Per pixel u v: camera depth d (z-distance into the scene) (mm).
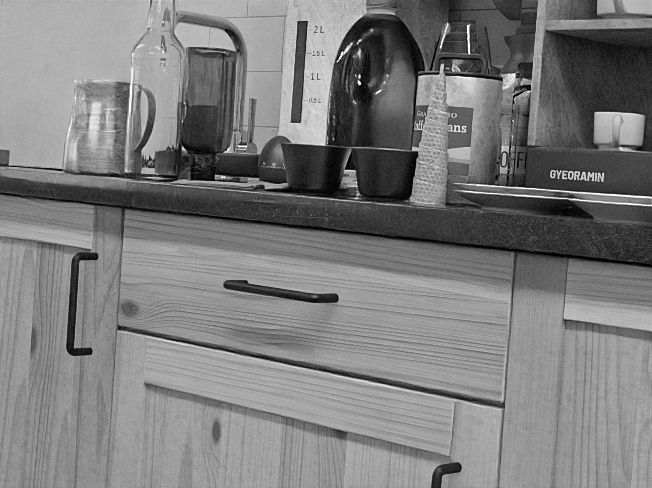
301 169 1678
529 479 1441
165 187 1791
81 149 1985
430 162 1590
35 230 2031
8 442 2082
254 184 1832
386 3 1935
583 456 1405
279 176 1891
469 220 1461
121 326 1912
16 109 3142
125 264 1890
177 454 1824
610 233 1346
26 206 2047
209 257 1776
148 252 1857
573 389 1414
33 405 2040
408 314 1553
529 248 1410
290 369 1676
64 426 1989
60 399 1996
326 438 1644
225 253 1756
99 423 1924
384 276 1577
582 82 1747
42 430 2025
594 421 1397
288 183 1701
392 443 1575
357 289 1605
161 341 1838
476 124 1667
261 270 1712
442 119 1593
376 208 1548
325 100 2188
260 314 1712
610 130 1678
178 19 2375
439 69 1714
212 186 1762
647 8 1662
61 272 1998
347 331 1614
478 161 1672
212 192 1731
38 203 2027
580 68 1741
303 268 1663
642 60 1843
